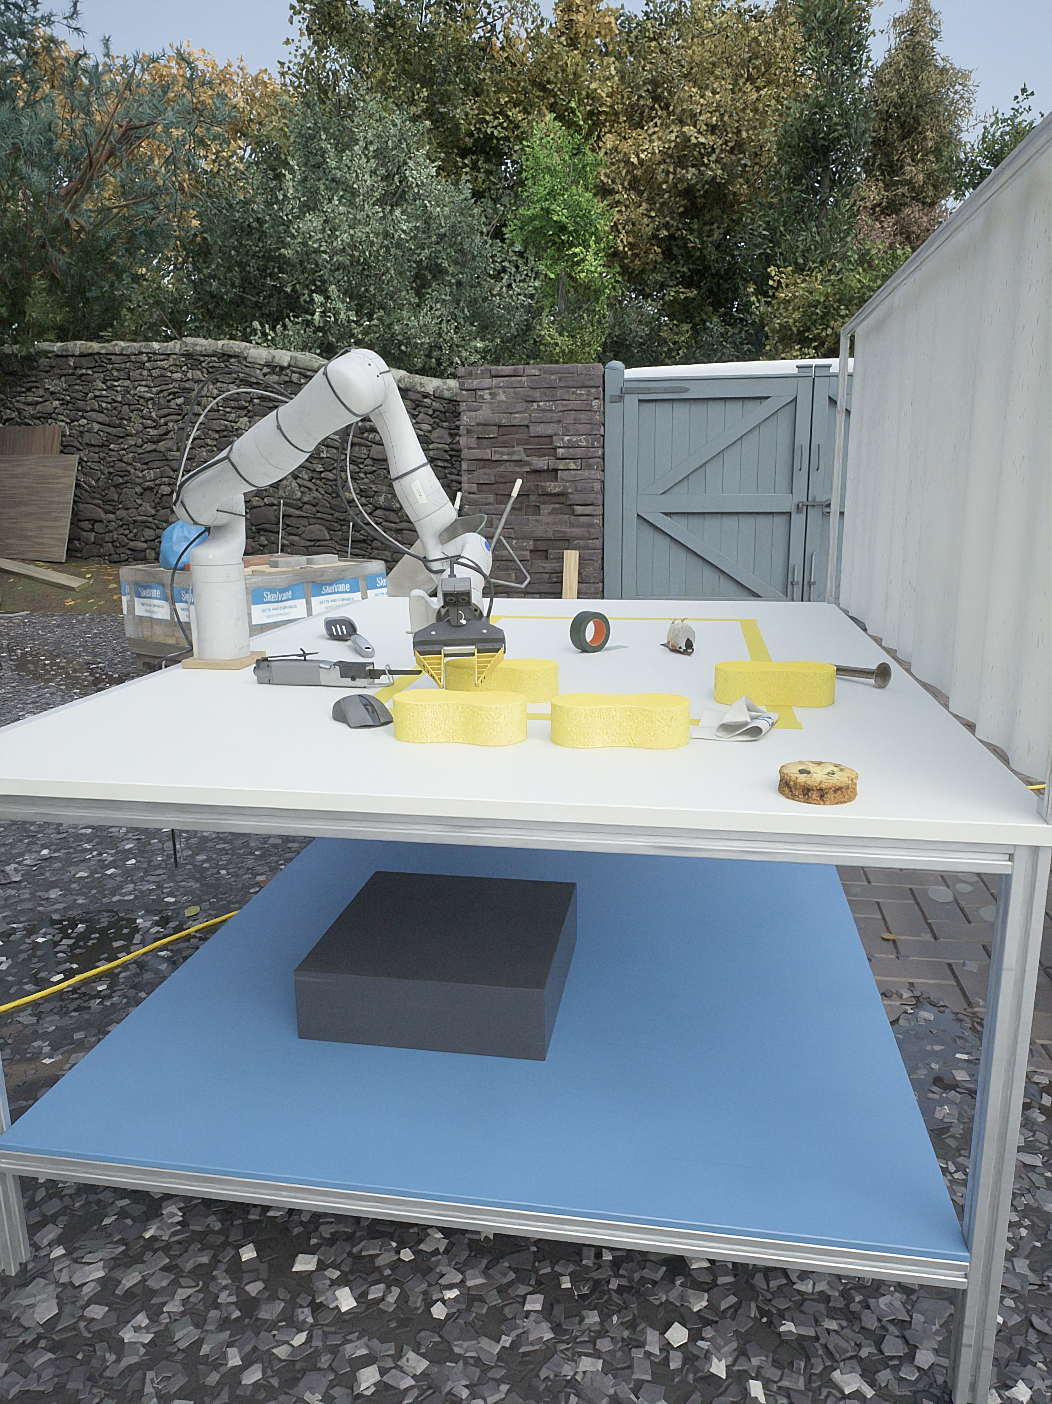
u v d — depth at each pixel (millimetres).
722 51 22732
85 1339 1217
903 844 963
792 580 6561
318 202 9555
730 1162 1195
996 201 1244
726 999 1567
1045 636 1045
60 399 9082
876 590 2013
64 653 6086
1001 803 988
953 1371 1111
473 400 6451
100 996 2022
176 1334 1217
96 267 9362
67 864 2729
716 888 1989
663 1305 1259
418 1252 1349
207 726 1326
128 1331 1223
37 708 4590
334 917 1873
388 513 7374
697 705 1422
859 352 2322
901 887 2529
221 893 2521
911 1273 1069
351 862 2141
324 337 9576
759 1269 1315
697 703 1435
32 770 1131
